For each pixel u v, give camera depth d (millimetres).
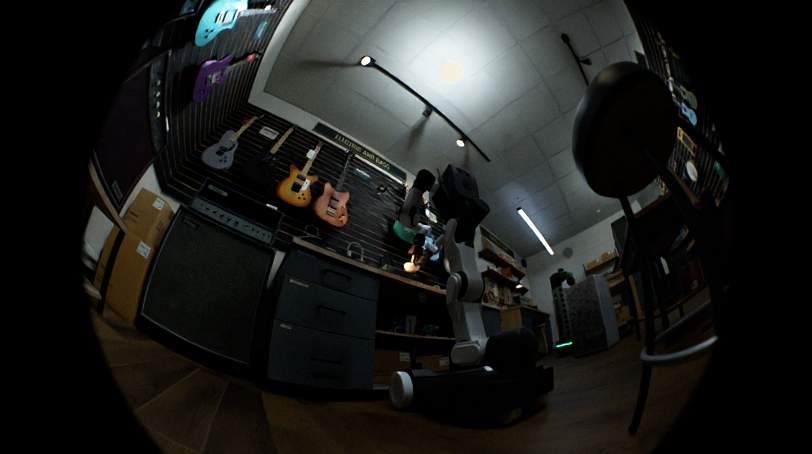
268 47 1108
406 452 307
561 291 2677
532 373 511
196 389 255
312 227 1666
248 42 752
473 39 1416
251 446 163
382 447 330
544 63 1448
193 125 827
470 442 339
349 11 1128
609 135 189
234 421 225
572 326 1688
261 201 1443
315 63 1649
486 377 661
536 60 1450
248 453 134
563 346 2212
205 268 711
